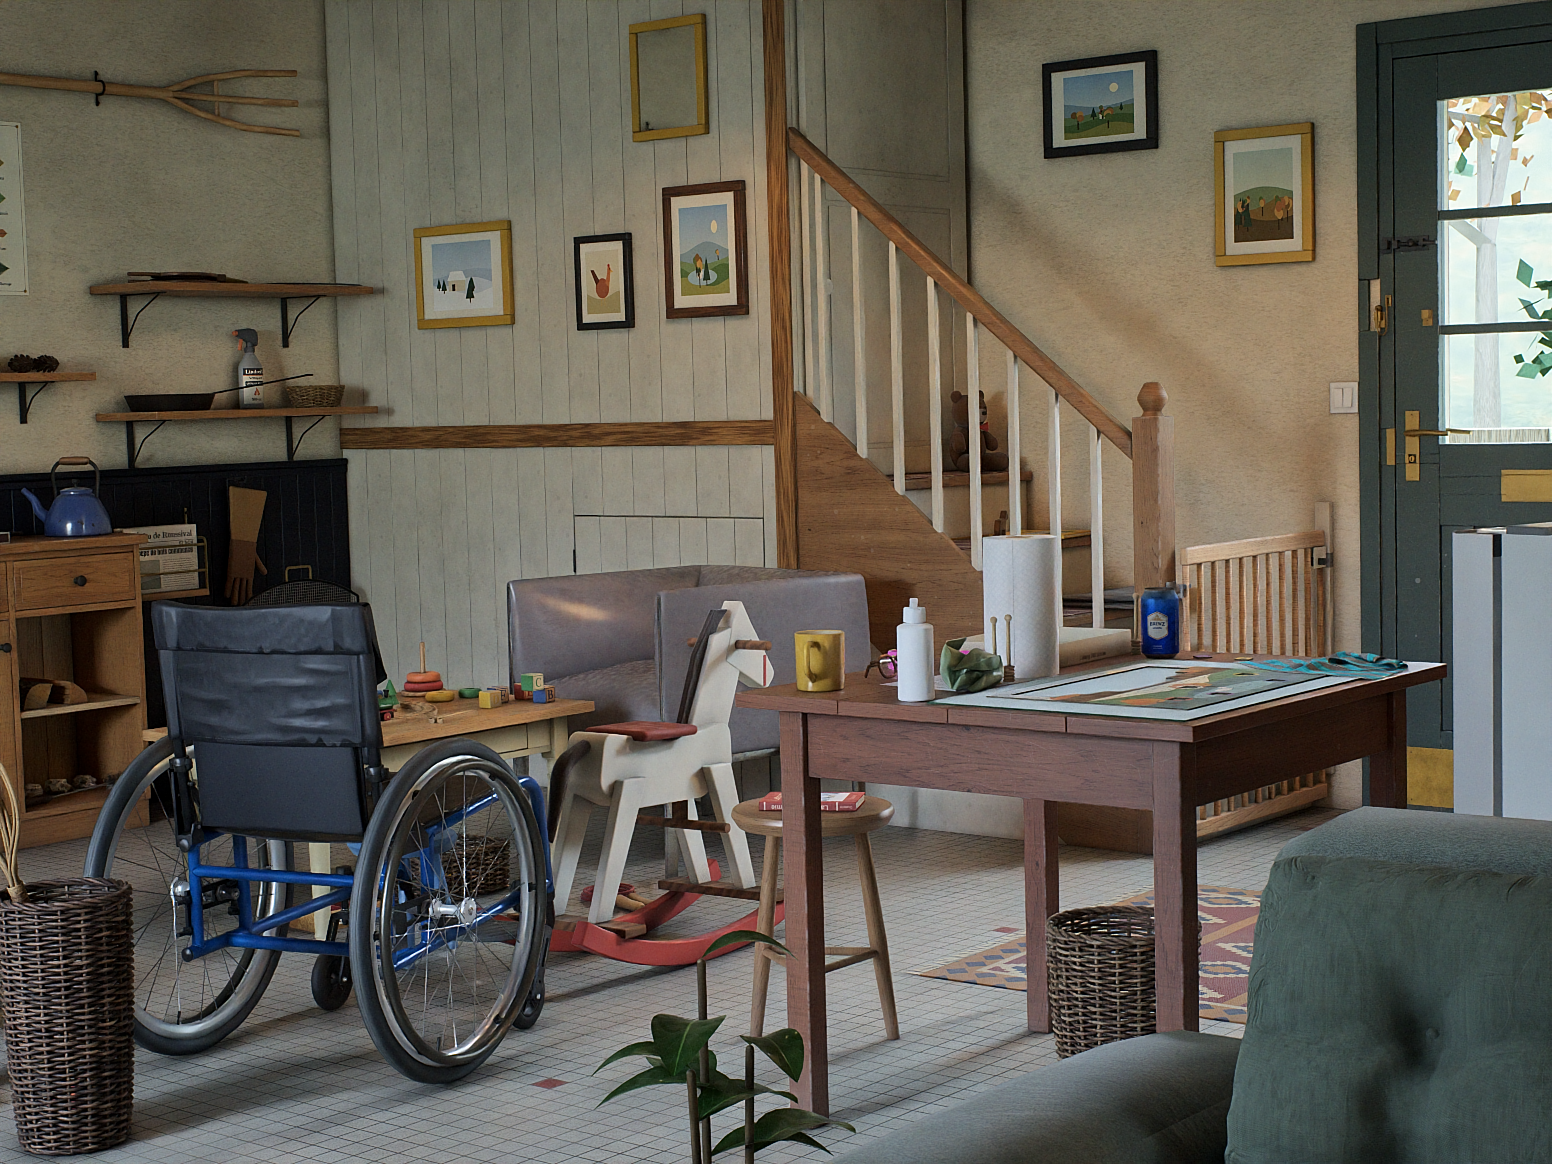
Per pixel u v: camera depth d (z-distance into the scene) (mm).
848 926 5489
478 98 7545
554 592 6552
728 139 6928
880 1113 4058
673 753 5241
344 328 8019
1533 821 1995
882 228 6608
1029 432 7383
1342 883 1880
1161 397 6125
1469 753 2886
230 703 4283
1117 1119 1921
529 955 4508
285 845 4788
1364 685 3834
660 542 7212
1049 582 4034
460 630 7782
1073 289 7246
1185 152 6975
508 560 7621
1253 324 6882
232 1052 4555
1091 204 7184
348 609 4157
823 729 3912
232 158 7691
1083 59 7136
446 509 7780
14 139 7077
